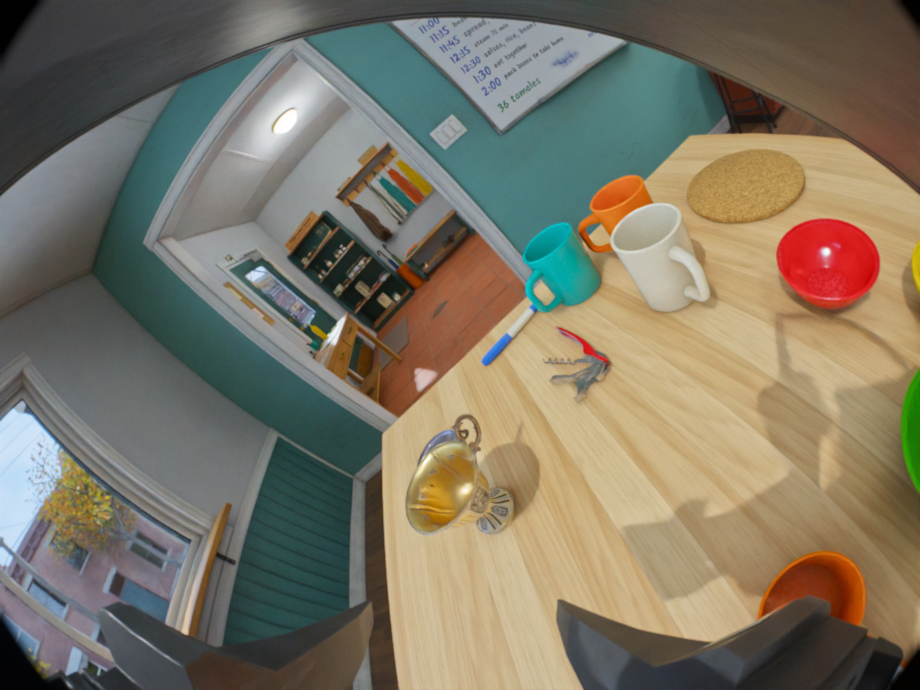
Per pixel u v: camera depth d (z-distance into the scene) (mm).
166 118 937
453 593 262
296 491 1652
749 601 102
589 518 232
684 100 1512
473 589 253
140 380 1155
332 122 3477
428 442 458
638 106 1498
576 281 400
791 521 113
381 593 1347
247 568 1017
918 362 69
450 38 1163
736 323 233
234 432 1574
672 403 244
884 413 86
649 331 311
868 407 100
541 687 144
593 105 1462
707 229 322
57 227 610
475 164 1503
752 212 264
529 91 1365
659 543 177
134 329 1274
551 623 184
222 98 1015
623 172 1674
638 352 306
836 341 142
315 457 2007
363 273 4571
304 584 1192
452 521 227
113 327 1121
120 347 1117
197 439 1303
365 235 4368
